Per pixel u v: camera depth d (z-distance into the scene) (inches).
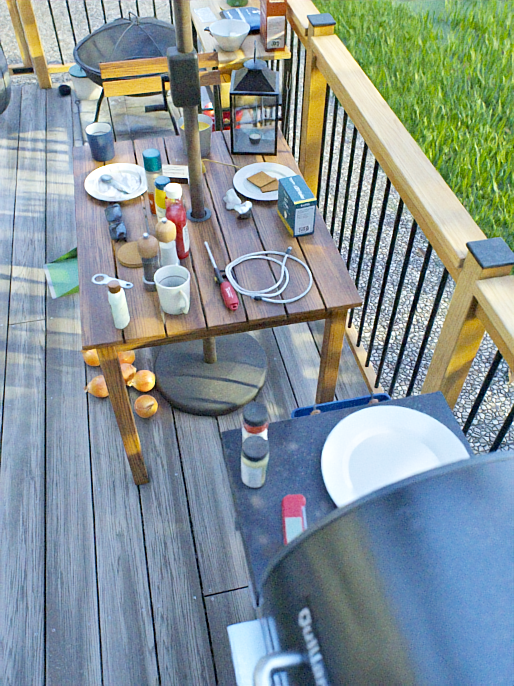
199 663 65.62
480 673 23.89
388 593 26.97
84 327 59.05
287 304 61.39
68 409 87.27
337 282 63.60
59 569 72.14
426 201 57.78
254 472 39.73
